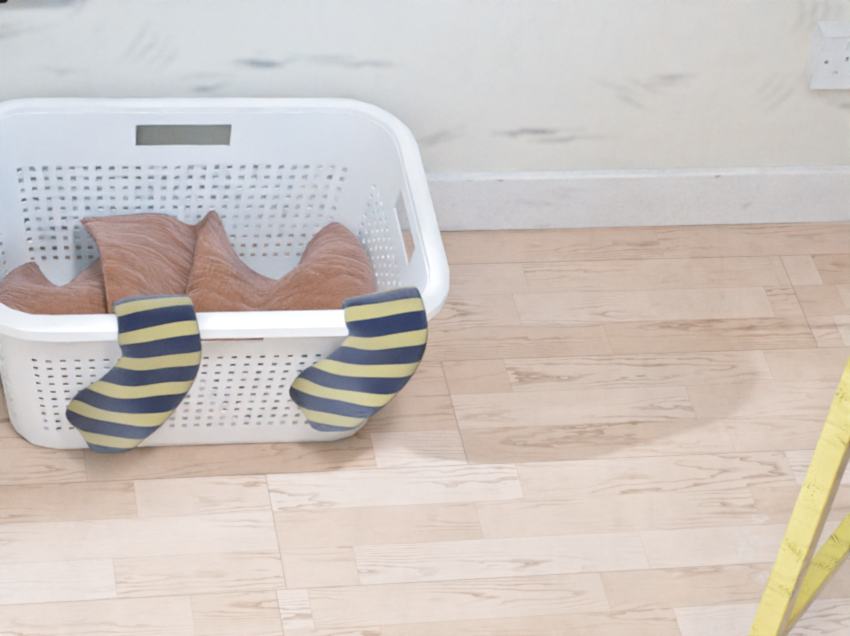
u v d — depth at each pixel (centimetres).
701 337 319.5
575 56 312.5
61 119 296.2
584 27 309.4
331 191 309.0
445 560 285.8
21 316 268.0
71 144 298.5
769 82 321.6
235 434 292.6
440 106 314.5
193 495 288.2
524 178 323.9
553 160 324.6
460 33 306.6
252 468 292.5
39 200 302.4
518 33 308.2
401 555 285.5
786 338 321.4
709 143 327.4
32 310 285.2
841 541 268.1
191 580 278.7
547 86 315.3
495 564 286.3
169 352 270.5
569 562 288.0
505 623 280.0
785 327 323.0
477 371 309.5
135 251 292.5
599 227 333.0
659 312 322.0
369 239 307.2
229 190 306.4
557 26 308.5
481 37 307.6
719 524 295.5
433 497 292.8
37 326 267.6
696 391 311.9
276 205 309.1
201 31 299.2
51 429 286.6
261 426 292.0
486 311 317.9
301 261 305.6
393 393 277.3
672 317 321.6
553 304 320.5
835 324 324.7
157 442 291.7
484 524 290.7
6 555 277.9
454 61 309.6
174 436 291.2
